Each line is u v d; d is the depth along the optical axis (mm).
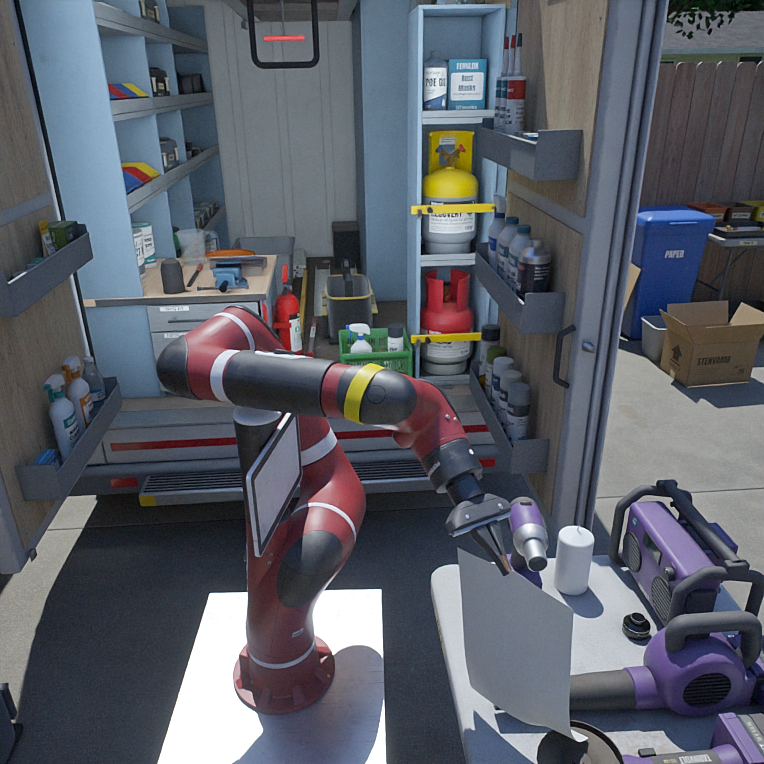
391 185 3626
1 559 1731
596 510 2872
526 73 1884
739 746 966
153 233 3082
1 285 1538
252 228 4793
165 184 3002
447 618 1311
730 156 4796
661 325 4479
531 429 1998
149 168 2952
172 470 2574
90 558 2636
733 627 1049
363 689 1325
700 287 5206
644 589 1320
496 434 2004
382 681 1342
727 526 2755
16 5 1994
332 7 3256
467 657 1092
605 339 1584
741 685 1063
